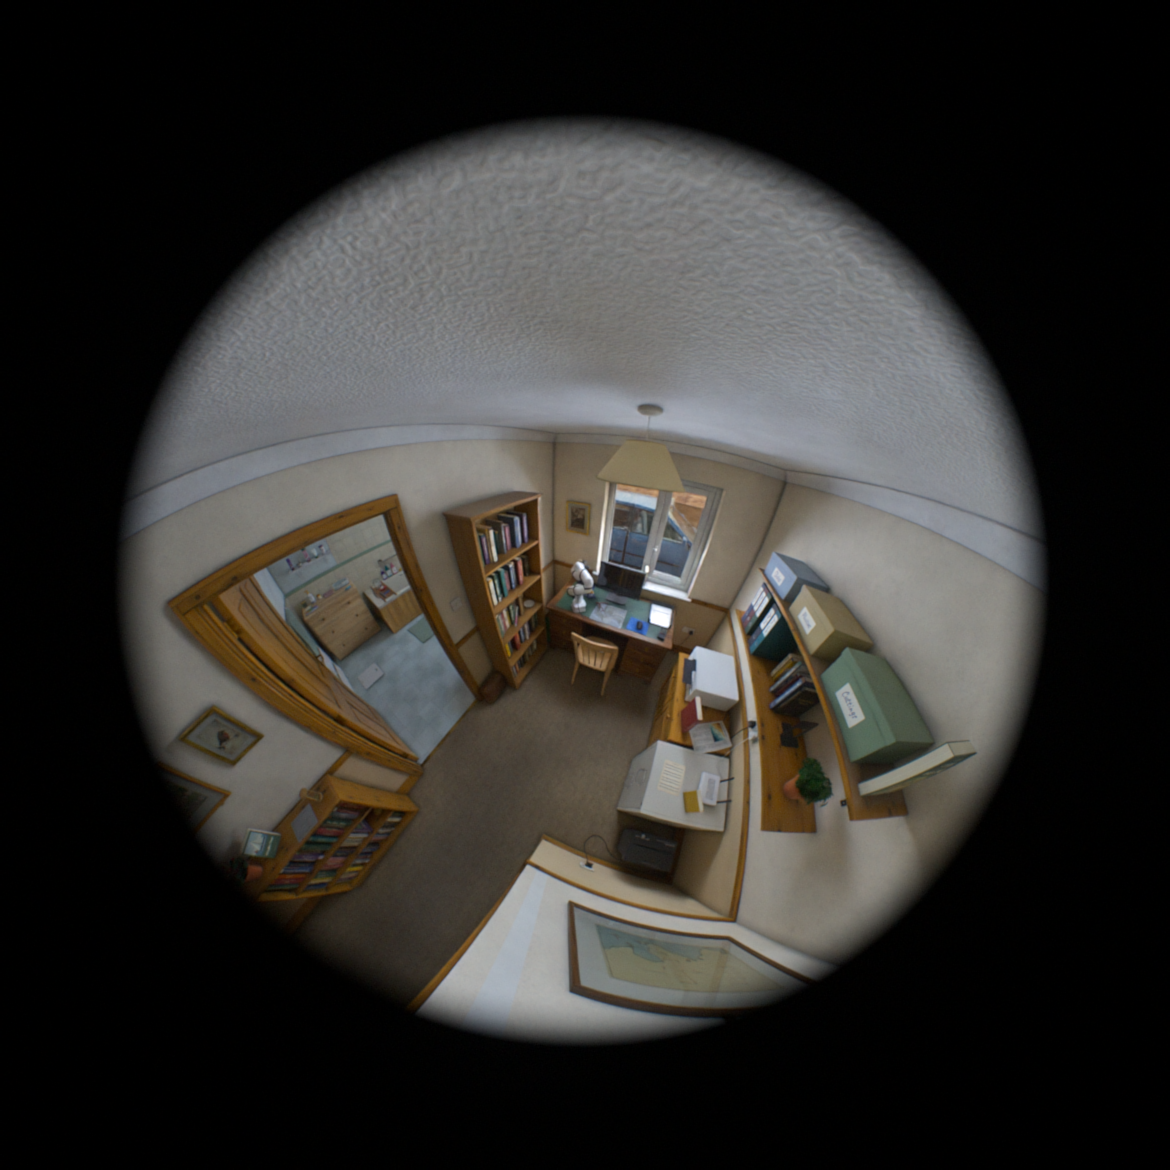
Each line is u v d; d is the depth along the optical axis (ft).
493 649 5.684
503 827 3.239
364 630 7.121
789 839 0.978
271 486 0.952
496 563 4.474
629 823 3.506
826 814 0.809
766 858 1.023
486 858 2.507
